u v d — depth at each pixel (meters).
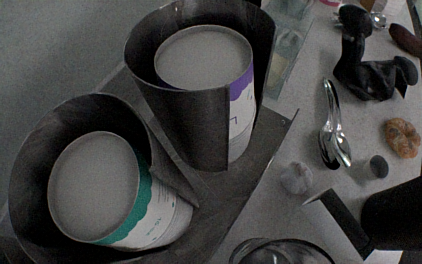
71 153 0.163
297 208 0.282
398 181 0.277
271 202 0.290
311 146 0.324
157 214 0.166
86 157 0.160
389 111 0.340
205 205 0.293
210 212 0.288
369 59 0.409
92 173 0.153
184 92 0.137
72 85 0.269
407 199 0.169
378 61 0.370
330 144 0.313
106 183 0.149
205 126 0.180
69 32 0.221
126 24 0.295
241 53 0.198
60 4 0.187
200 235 0.274
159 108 0.171
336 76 0.376
